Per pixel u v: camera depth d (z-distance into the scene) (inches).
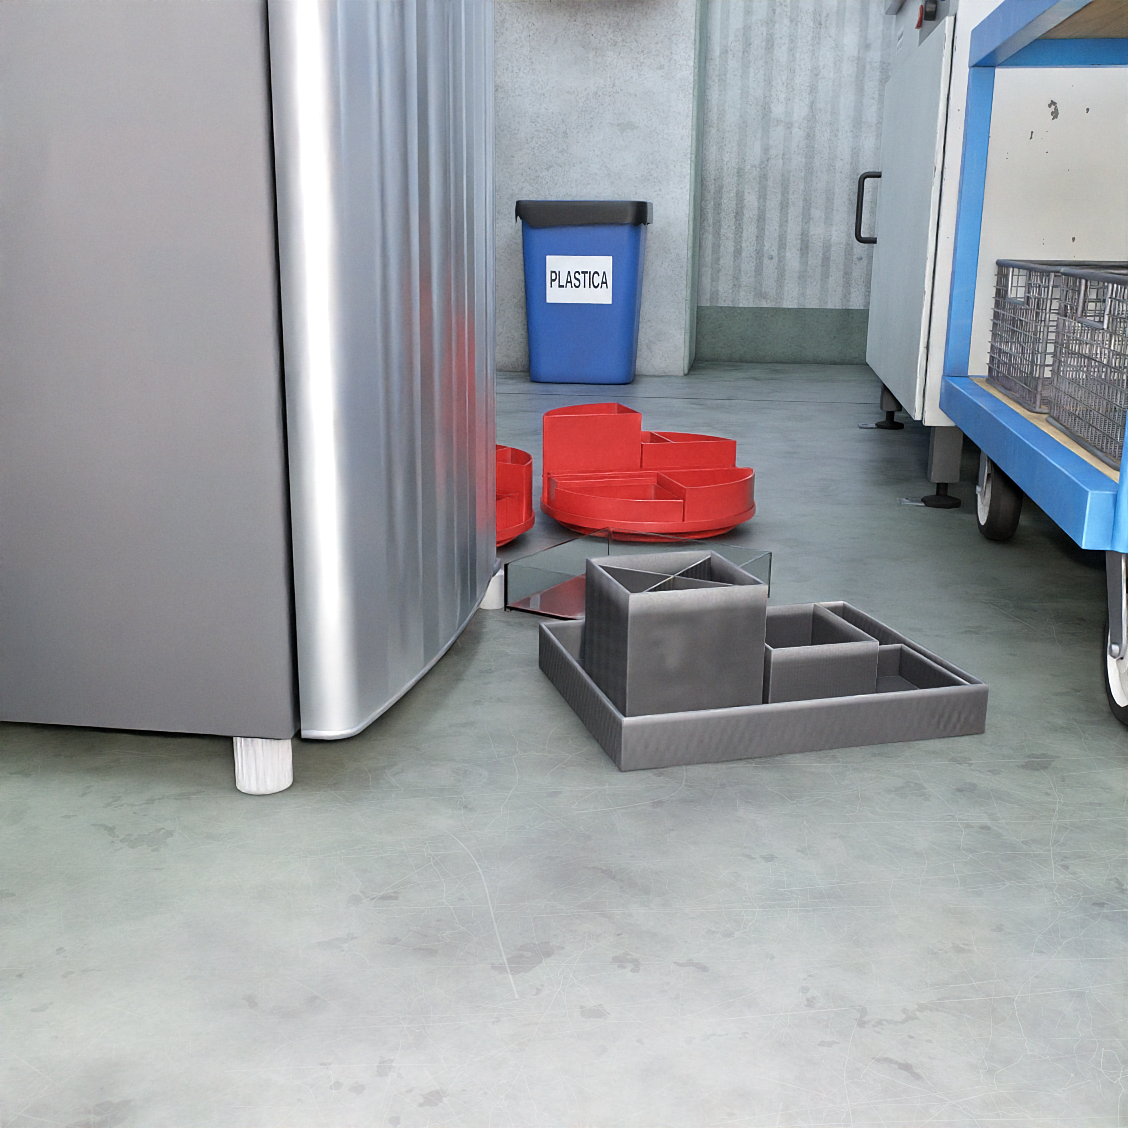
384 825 33.13
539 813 33.89
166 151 30.28
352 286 31.49
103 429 32.28
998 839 32.71
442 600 39.85
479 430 44.27
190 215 30.59
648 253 130.62
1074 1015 25.41
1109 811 34.35
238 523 32.42
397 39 32.91
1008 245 66.62
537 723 40.01
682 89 126.18
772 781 36.00
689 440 71.25
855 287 143.89
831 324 145.02
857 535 64.95
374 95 31.79
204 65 29.66
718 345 147.68
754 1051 24.19
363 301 32.14
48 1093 22.83
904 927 28.54
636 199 129.45
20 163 30.84
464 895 29.71
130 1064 23.64
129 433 32.21
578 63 126.96
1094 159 65.00
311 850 31.77
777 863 31.36
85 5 29.68
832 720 37.96
